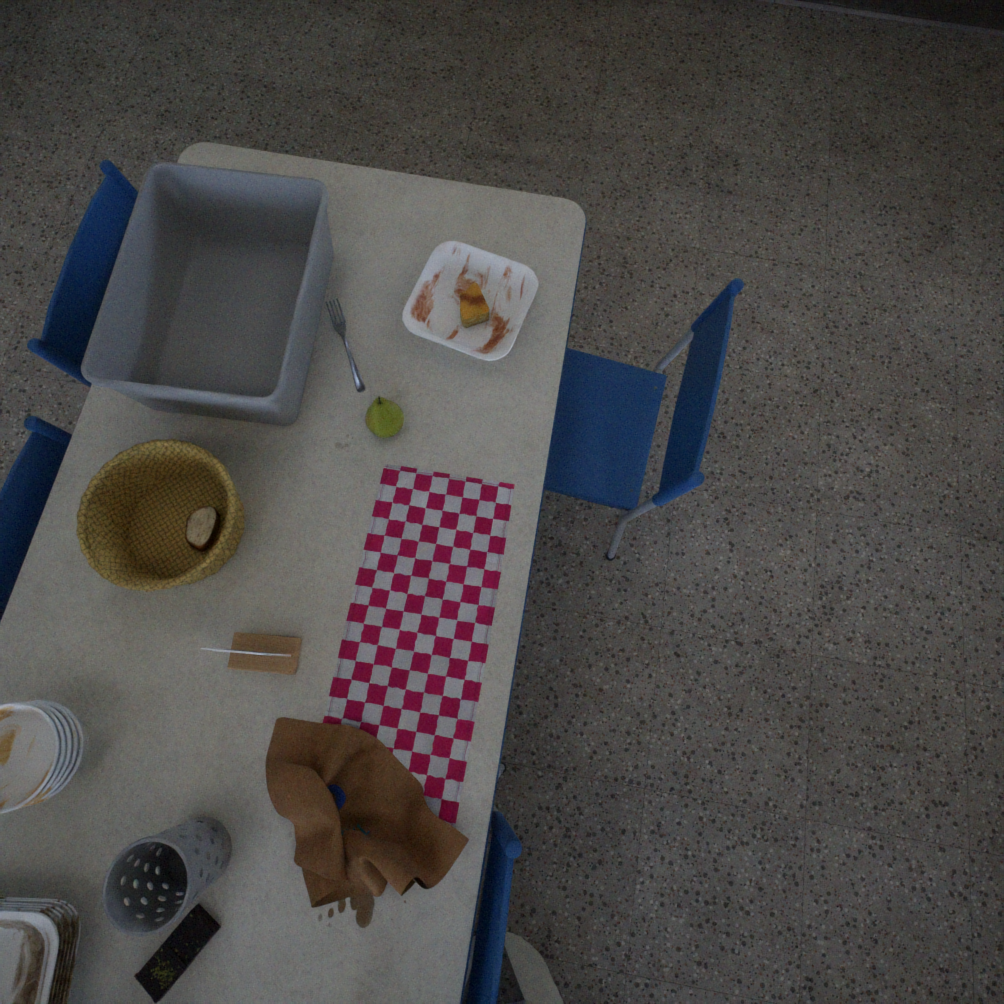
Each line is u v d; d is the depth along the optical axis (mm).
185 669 880
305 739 857
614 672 1508
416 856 805
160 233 976
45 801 832
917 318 1784
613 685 1500
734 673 1512
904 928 1371
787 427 1687
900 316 1785
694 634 1535
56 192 1856
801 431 1685
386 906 805
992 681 1515
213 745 854
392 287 1052
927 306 1795
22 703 763
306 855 794
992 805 1440
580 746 1462
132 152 1899
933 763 1463
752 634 1537
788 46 2053
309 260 901
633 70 2016
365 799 828
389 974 785
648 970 1342
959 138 1961
